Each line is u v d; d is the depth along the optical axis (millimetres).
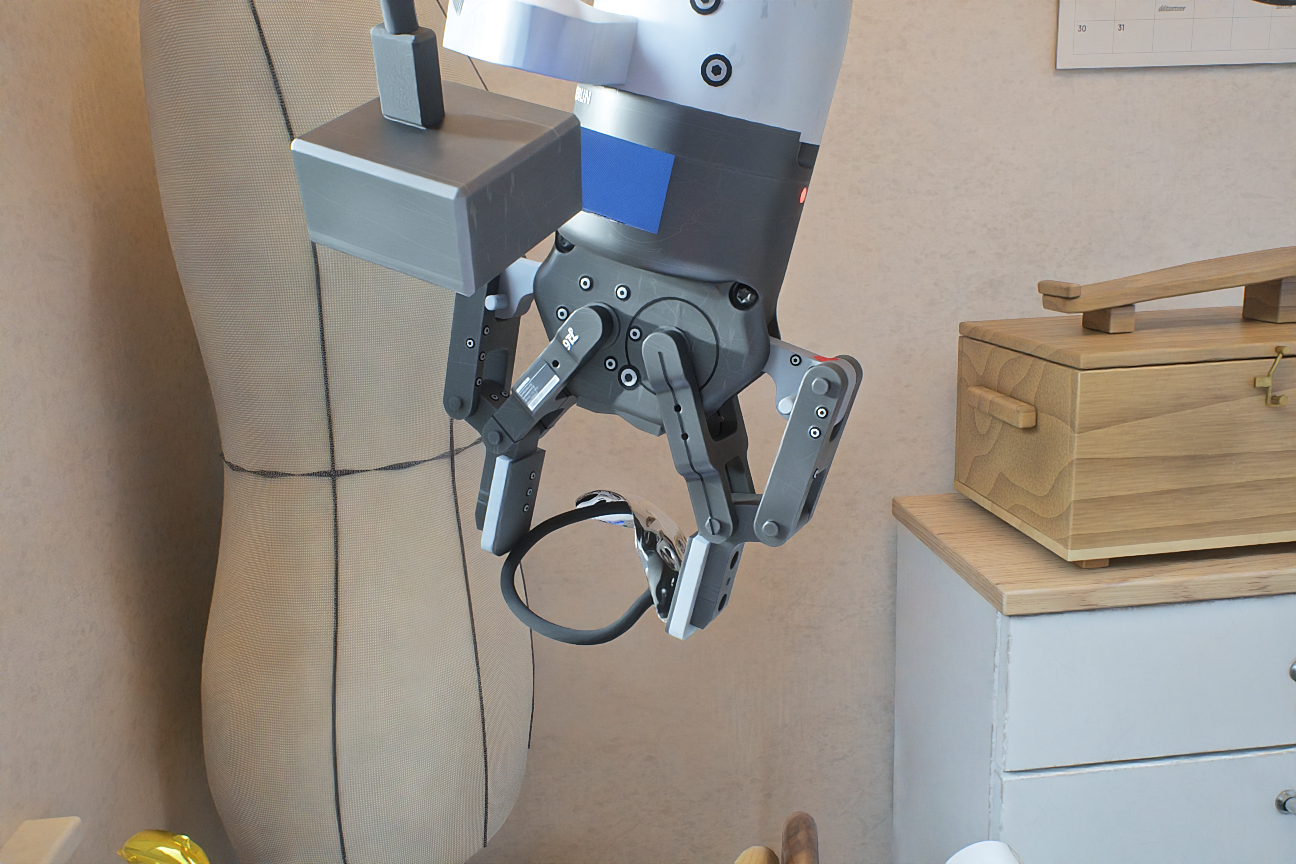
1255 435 791
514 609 355
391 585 642
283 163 559
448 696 655
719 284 308
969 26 943
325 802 631
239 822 652
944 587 906
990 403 868
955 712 899
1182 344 780
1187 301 1026
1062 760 814
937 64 948
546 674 1042
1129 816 833
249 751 635
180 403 860
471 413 359
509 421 351
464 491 686
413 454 650
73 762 639
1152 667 804
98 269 719
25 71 633
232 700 643
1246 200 1009
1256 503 804
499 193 195
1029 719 803
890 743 1102
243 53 538
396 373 625
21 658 586
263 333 602
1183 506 796
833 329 993
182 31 540
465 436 685
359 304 597
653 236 288
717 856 1110
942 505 982
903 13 935
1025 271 1001
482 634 685
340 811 632
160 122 579
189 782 828
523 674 750
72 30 701
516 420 350
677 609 338
